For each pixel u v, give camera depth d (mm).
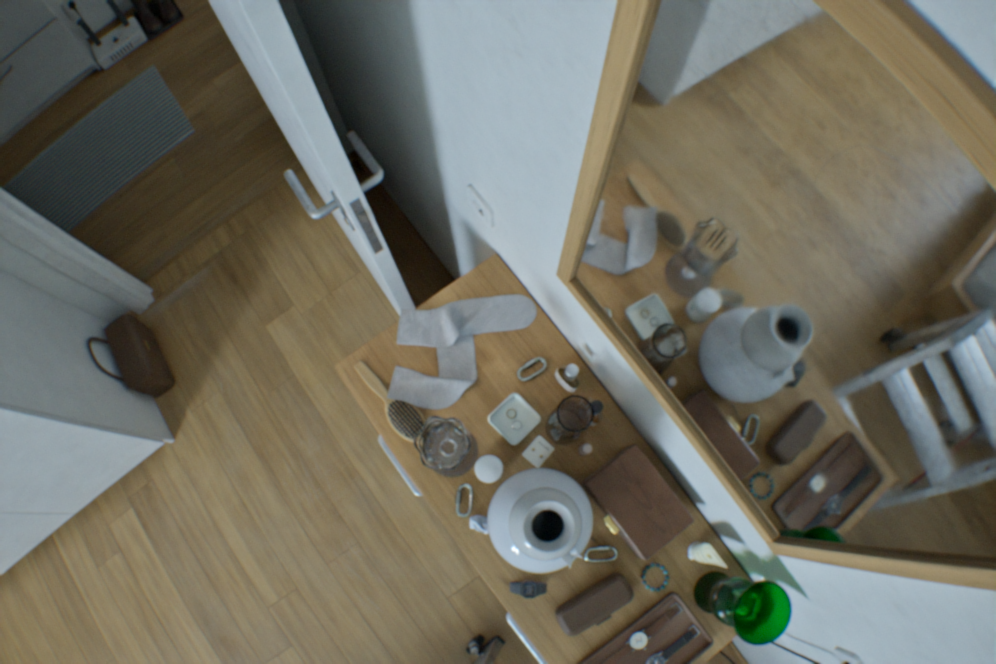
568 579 1149
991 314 288
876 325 396
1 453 1283
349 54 1332
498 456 1215
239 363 2102
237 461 2011
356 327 2127
